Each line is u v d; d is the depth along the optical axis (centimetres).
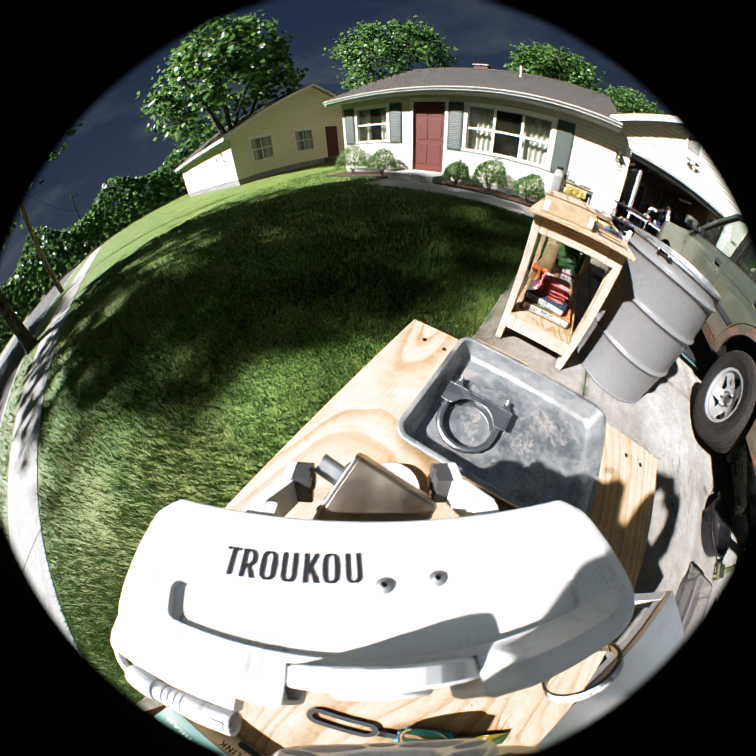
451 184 466.7
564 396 32.1
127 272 298.9
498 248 217.2
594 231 70.3
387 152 513.8
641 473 24.9
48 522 55.0
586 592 5.0
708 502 55.2
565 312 118.2
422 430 32.3
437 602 6.0
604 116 153.4
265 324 152.1
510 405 33.9
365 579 6.8
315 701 12.2
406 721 10.5
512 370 36.0
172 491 88.6
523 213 323.1
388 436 32.4
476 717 9.7
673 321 62.8
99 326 192.2
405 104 394.1
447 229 245.7
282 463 30.3
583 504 22.3
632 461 26.5
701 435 73.7
